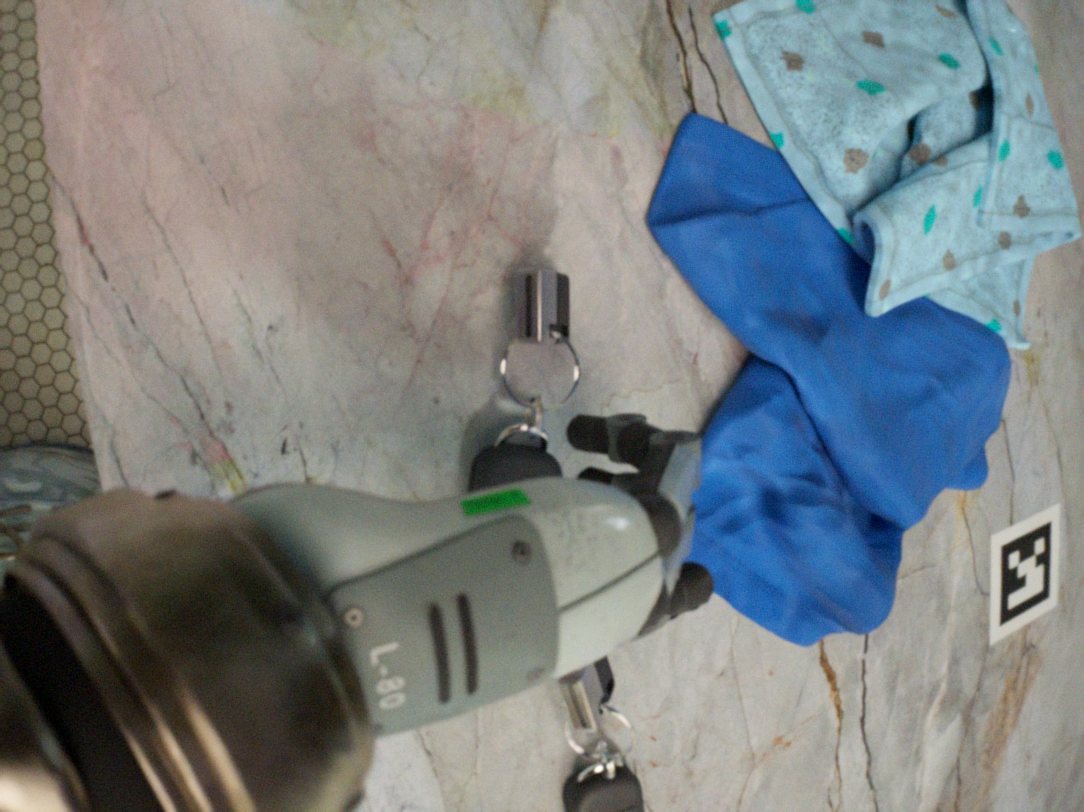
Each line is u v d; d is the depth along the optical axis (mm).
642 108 251
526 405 230
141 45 194
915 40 271
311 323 221
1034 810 391
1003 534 342
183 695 69
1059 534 362
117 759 67
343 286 223
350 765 86
